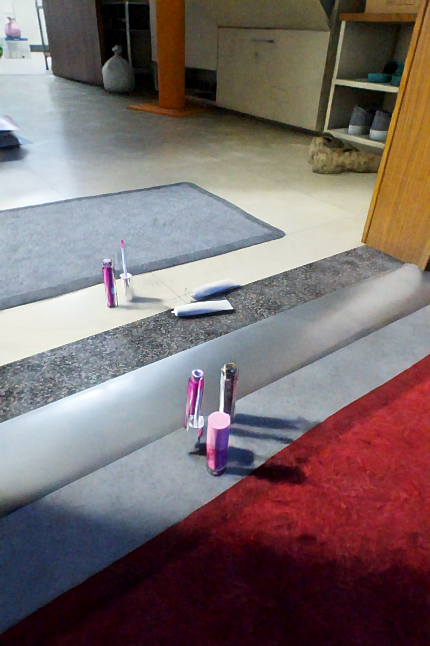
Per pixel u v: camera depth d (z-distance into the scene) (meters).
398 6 1.452
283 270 0.816
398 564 0.362
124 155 1.495
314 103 1.795
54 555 0.364
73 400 0.508
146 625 0.318
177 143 1.682
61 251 0.834
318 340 0.626
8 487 0.410
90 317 0.661
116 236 0.904
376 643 0.314
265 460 0.453
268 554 0.364
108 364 0.571
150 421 0.485
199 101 2.544
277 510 0.398
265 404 0.521
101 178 1.262
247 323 0.664
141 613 0.325
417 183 0.793
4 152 1.469
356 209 1.119
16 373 0.550
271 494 0.416
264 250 0.888
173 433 0.478
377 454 0.456
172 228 0.949
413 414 0.507
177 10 2.079
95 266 0.790
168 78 2.236
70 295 0.713
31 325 0.638
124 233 0.919
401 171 0.812
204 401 0.515
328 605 0.335
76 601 0.330
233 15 1.949
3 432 0.465
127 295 0.693
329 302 0.716
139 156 1.492
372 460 0.449
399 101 0.772
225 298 0.723
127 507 0.403
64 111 2.195
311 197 1.187
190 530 0.380
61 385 0.535
